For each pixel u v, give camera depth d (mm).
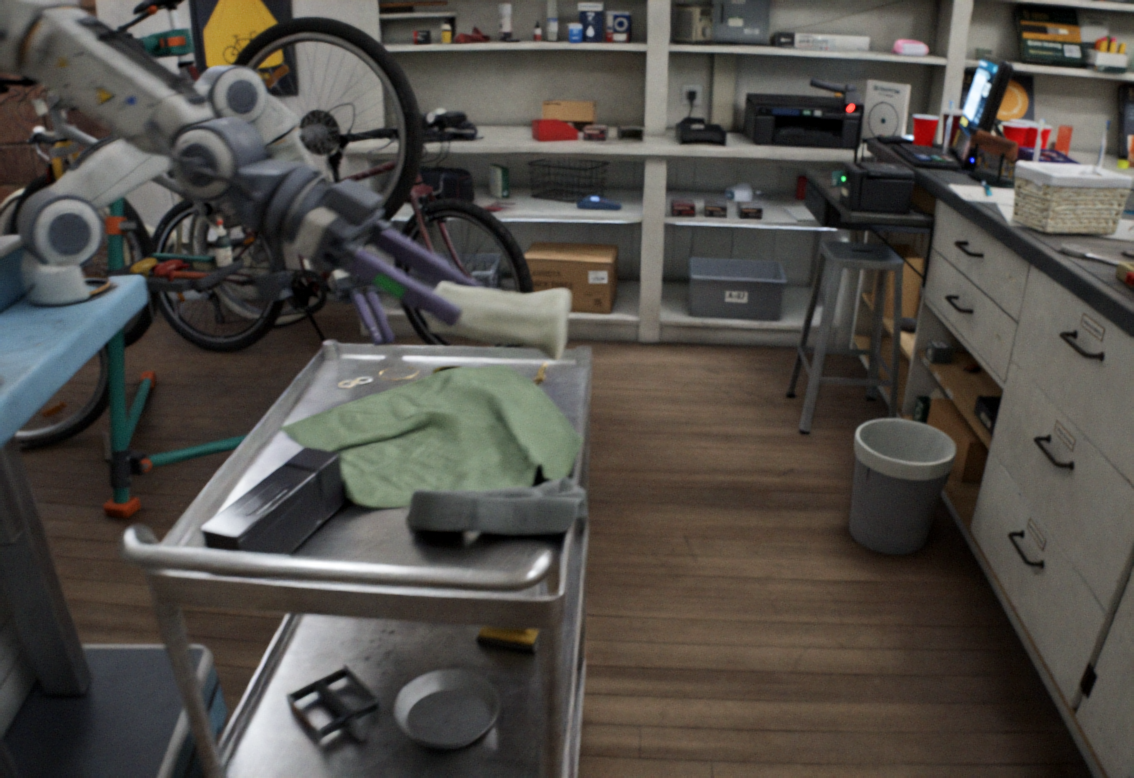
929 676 1890
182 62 2465
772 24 3606
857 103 2999
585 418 1242
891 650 1974
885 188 2589
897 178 2574
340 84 3789
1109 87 3571
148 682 1556
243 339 3594
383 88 3834
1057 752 1668
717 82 3698
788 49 3417
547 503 987
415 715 1160
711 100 3774
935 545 2355
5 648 1441
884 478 2228
